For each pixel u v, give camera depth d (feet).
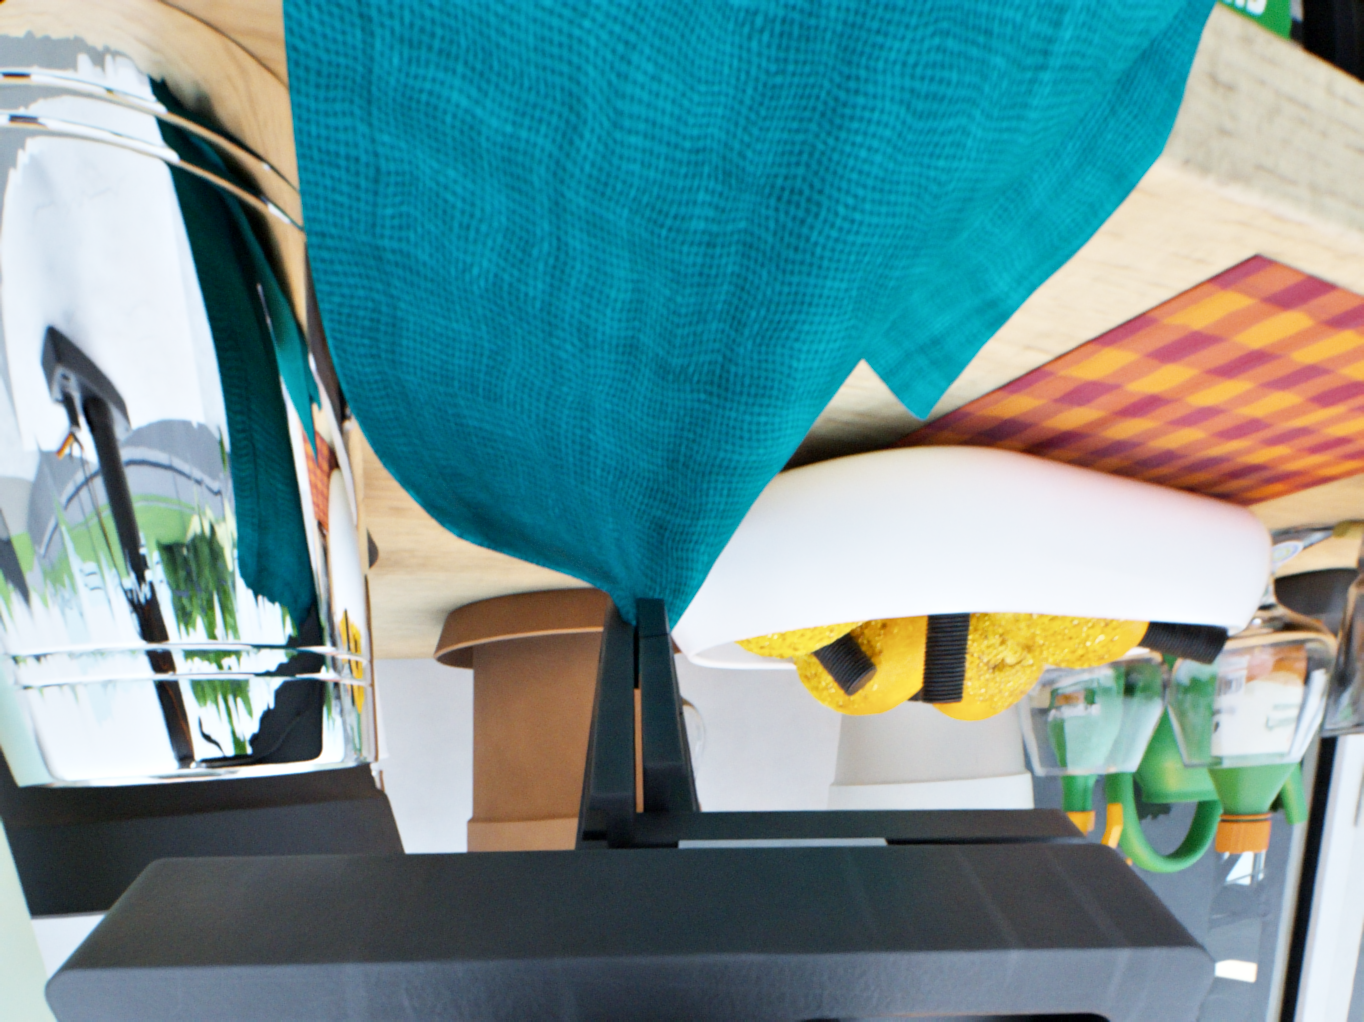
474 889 0.250
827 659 1.088
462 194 0.365
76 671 0.394
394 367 0.376
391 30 0.323
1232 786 2.182
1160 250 0.574
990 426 0.855
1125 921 0.239
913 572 0.808
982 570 0.816
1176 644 1.178
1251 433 0.930
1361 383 0.820
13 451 0.360
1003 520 0.803
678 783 0.371
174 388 0.371
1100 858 0.267
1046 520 0.825
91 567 0.379
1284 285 0.628
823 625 0.910
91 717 0.401
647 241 0.395
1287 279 0.620
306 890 0.250
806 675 1.198
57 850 0.701
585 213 0.383
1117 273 0.597
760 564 0.839
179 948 0.226
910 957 0.229
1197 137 0.496
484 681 1.612
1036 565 0.837
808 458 0.915
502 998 0.232
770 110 0.370
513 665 1.557
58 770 0.415
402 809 2.234
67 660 0.392
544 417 0.430
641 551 0.485
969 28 0.354
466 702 2.247
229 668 0.413
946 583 0.817
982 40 0.357
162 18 0.337
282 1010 0.231
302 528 0.425
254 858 0.264
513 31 0.336
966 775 1.954
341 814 0.819
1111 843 2.612
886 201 0.386
